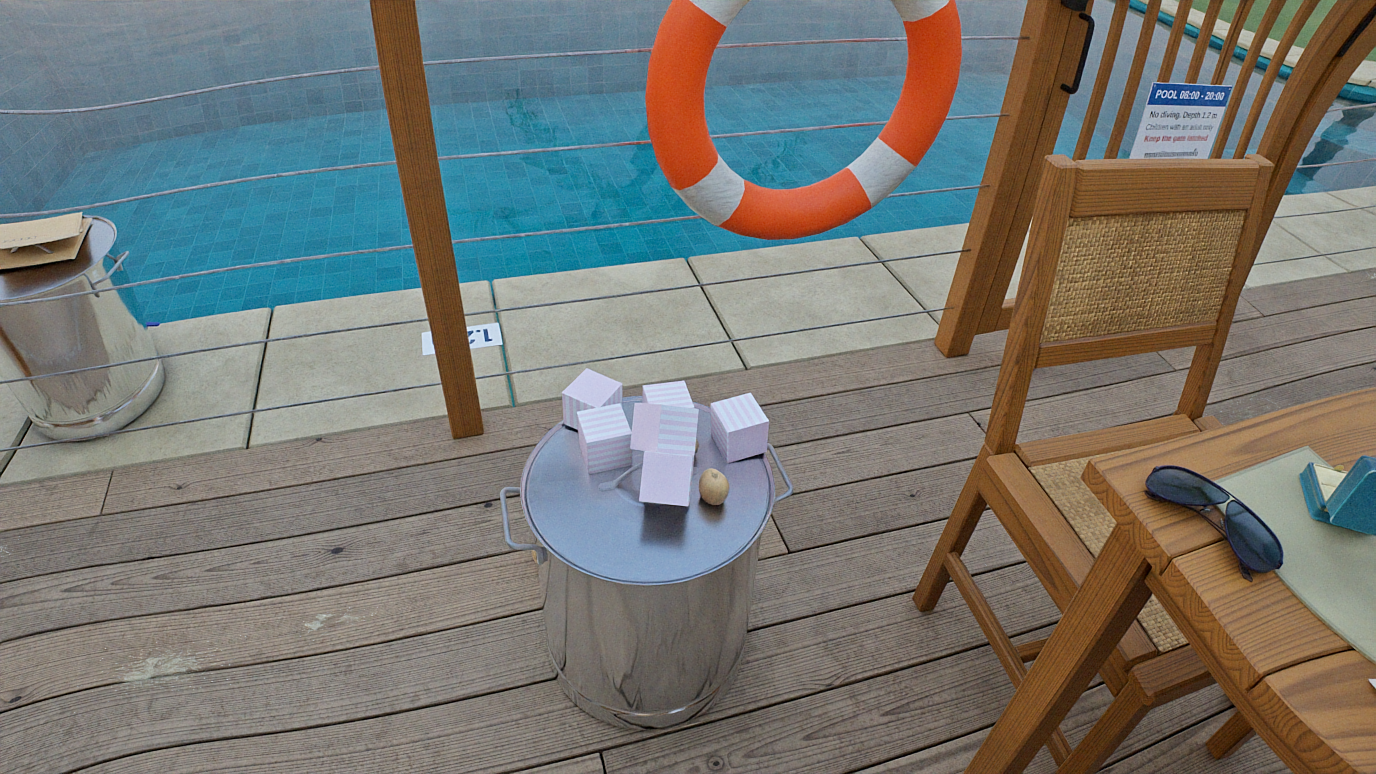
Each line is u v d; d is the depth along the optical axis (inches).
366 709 50.13
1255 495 27.19
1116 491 27.52
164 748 46.48
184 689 49.61
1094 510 42.59
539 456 46.46
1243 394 79.64
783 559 61.11
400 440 69.58
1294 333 89.35
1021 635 56.56
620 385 47.56
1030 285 41.04
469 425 69.35
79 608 53.59
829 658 54.67
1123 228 40.69
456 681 52.15
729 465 46.42
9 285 58.34
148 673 50.14
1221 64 69.72
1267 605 23.45
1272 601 23.57
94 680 49.35
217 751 46.50
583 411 45.52
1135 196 39.52
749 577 45.62
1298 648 22.18
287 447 68.27
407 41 48.86
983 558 61.97
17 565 56.22
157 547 58.75
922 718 51.38
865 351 82.59
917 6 52.26
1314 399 79.33
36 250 61.91
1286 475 28.02
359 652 53.37
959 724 51.06
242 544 59.96
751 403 46.60
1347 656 22.06
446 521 62.71
